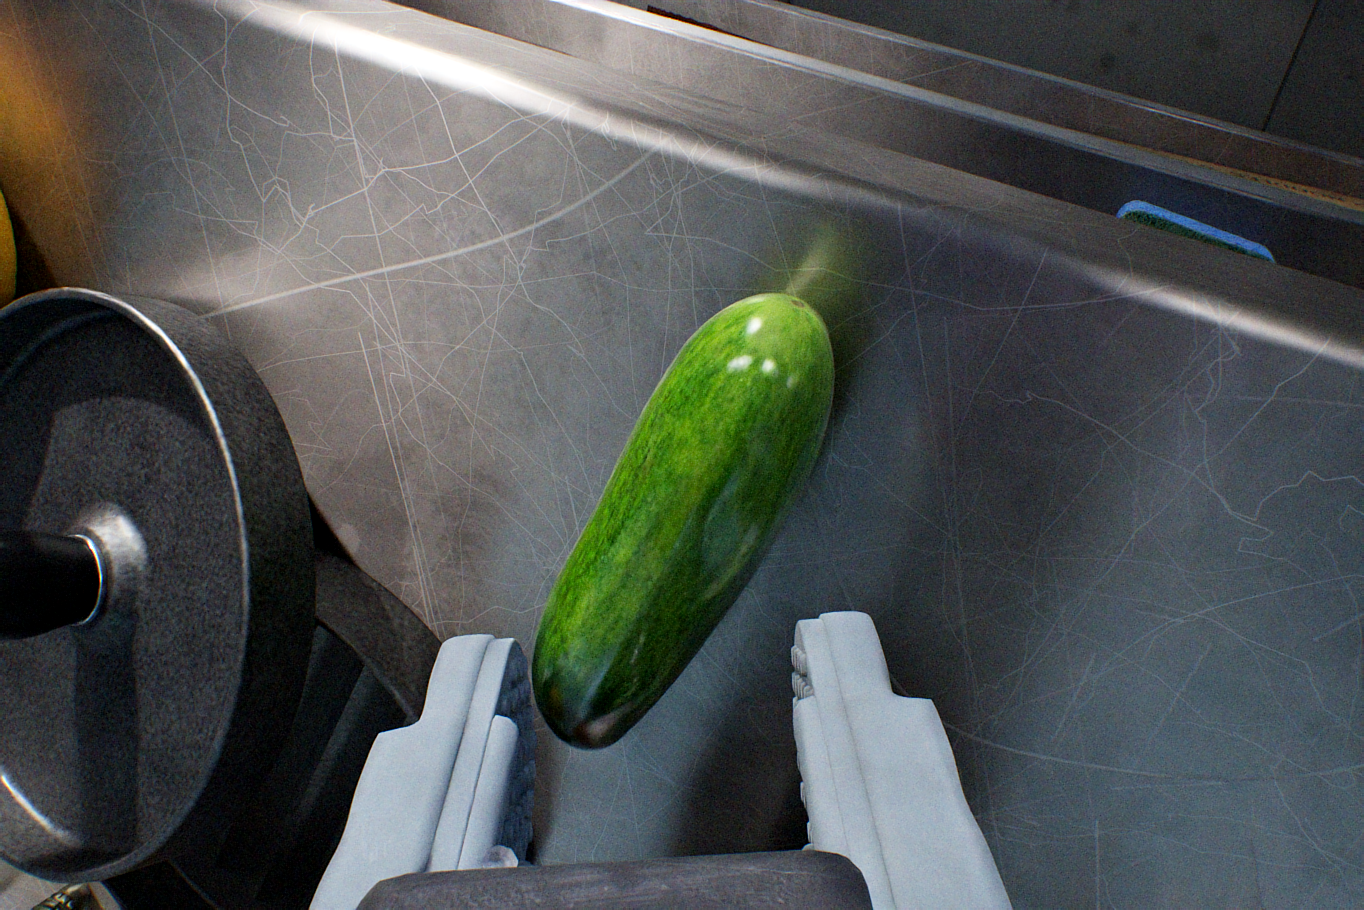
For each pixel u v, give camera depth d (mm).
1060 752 208
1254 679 190
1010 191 210
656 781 244
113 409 245
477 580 243
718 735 234
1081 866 214
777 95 552
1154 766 202
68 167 245
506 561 238
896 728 132
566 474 226
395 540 247
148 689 238
